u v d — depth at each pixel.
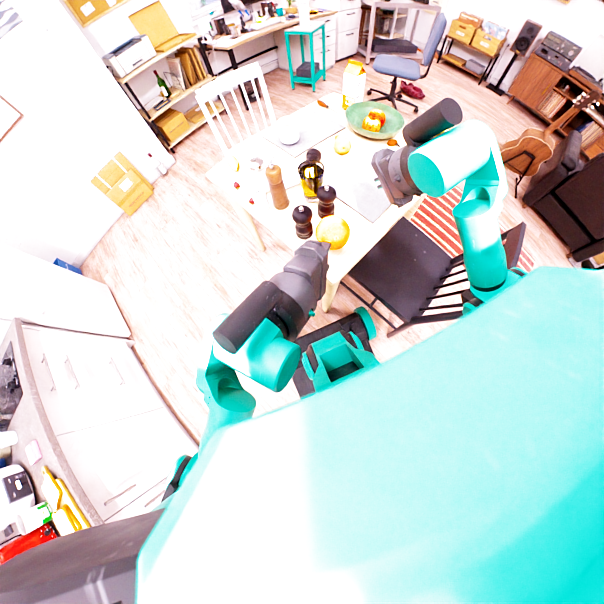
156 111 1.411
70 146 0.964
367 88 1.849
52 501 0.364
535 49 1.103
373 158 0.376
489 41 1.284
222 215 1.590
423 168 0.216
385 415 0.054
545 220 1.351
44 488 0.375
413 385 0.059
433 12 1.508
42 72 0.525
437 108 0.172
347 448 0.050
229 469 0.055
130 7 0.735
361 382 0.069
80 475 0.475
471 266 0.290
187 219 1.621
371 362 0.478
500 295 0.072
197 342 1.403
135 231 1.669
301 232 0.633
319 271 0.368
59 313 0.860
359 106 0.736
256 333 0.266
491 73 1.721
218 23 1.170
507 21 1.076
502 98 1.760
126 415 0.900
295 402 0.073
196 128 1.909
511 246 0.503
